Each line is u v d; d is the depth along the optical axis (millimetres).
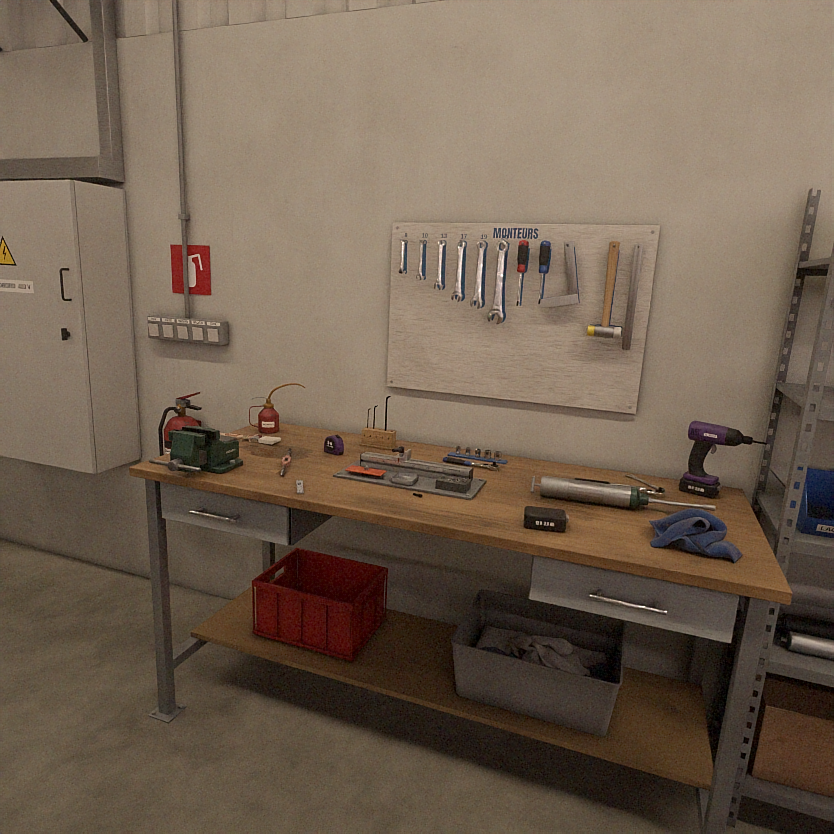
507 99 1967
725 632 1357
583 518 1615
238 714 2099
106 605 2732
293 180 2291
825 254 1747
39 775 1813
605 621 2040
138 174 2535
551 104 1924
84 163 2459
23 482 3177
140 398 2776
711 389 1924
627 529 1555
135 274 2645
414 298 2193
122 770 1844
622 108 1856
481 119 2008
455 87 2017
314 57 2167
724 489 1905
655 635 2146
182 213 2460
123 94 2483
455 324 2158
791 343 1794
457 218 2101
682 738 1777
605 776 1905
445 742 2015
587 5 1835
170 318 2563
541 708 1810
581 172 1932
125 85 2471
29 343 2575
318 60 2164
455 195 2088
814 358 1443
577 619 2073
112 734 1984
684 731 1806
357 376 2360
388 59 2076
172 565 2914
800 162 1725
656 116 1828
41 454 2685
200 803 1743
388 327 2273
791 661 1618
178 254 2538
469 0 1949
